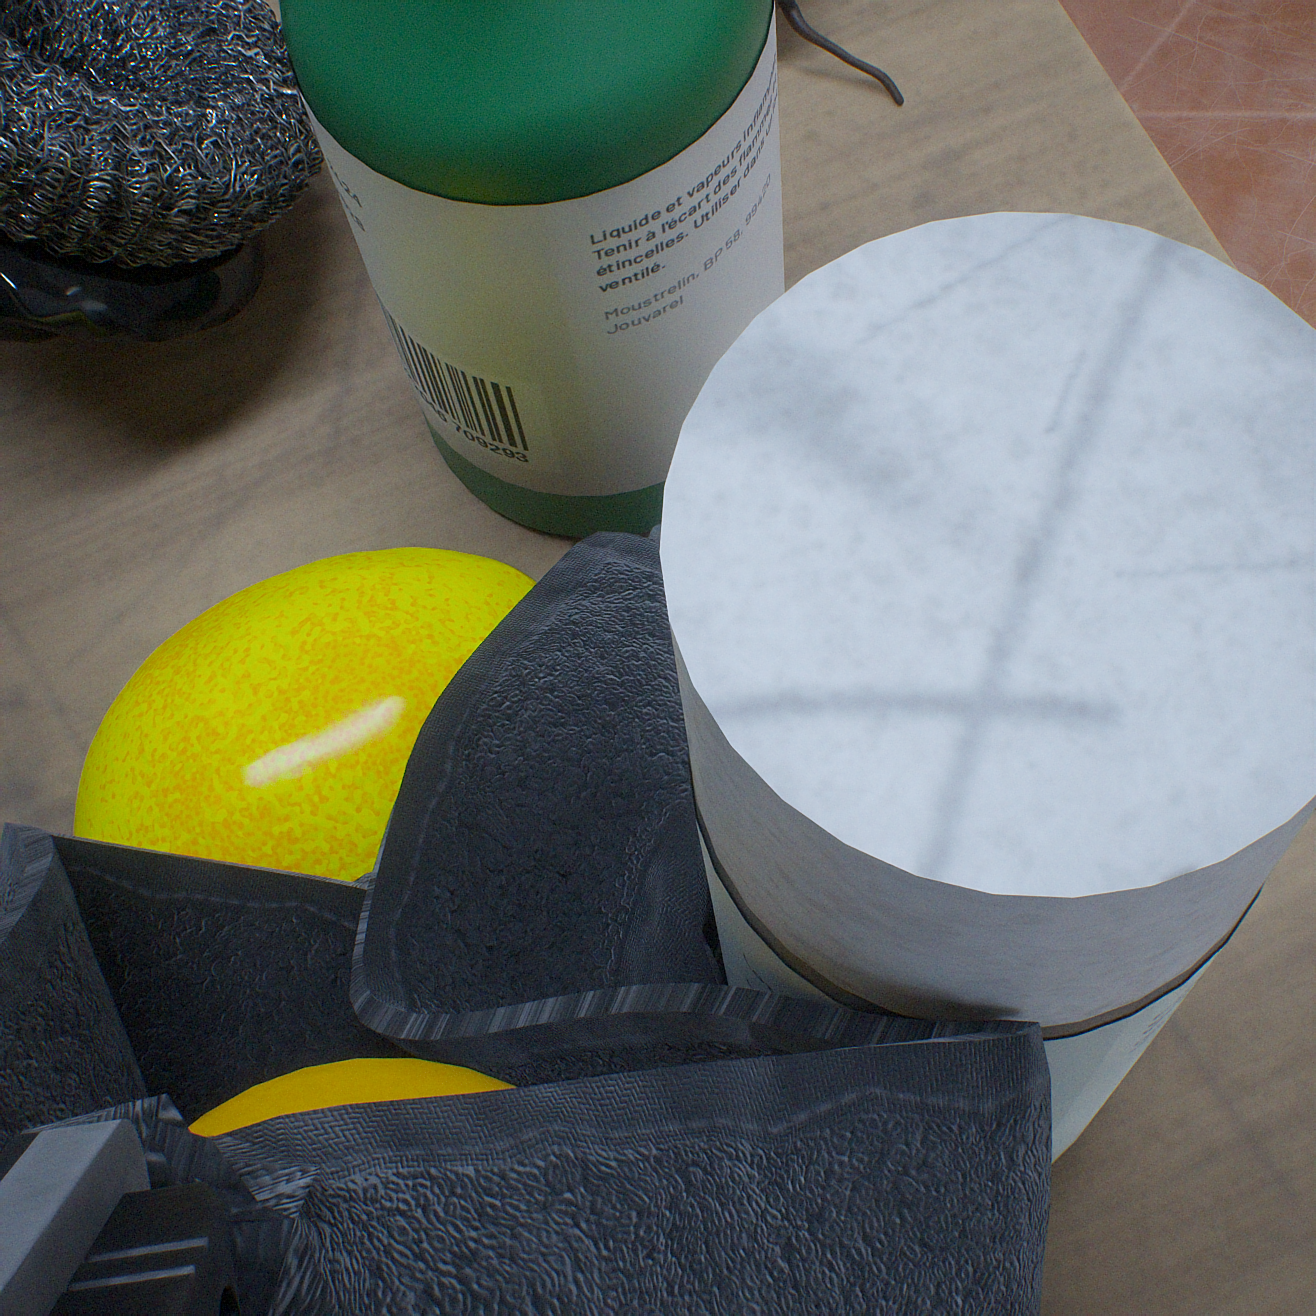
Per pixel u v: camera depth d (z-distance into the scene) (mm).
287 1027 295
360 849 306
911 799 165
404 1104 161
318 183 429
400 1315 145
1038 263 183
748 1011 226
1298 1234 340
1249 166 1412
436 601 321
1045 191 418
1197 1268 339
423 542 397
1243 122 1425
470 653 316
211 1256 116
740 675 170
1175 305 180
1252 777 164
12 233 357
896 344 181
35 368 416
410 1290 147
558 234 295
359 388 410
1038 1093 194
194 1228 118
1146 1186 344
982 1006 198
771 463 177
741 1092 178
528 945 299
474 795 296
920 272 183
